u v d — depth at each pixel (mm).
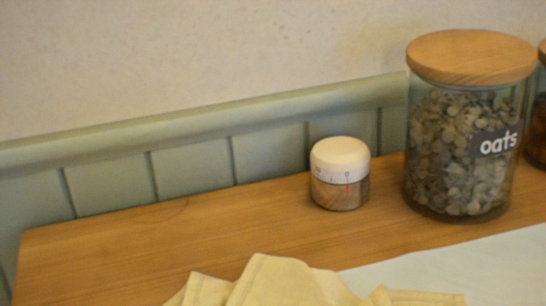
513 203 619
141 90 619
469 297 505
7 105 588
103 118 622
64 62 584
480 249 559
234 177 697
